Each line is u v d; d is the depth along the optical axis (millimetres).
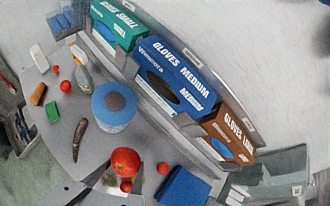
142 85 323
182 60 268
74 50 312
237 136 248
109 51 323
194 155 581
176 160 583
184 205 421
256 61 181
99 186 364
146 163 512
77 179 331
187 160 609
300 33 84
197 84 254
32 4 270
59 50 520
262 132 253
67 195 66
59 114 412
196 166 614
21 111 670
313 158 120
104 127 409
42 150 732
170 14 230
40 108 363
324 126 85
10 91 423
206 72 260
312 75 96
